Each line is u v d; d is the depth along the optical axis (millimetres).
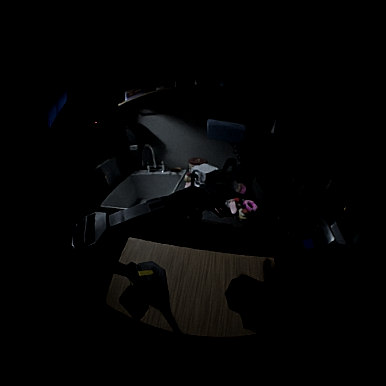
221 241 1206
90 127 499
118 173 860
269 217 1258
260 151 135
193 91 343
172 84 304
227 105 435
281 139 511
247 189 618
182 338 782
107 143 736
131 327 789
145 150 861
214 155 833
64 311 557
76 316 622
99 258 224
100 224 170
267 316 382
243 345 628
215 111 502
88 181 631
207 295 479
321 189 579
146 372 416
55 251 1154
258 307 382
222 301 459
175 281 519
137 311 408
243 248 766
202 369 518
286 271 1188
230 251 1408
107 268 244
